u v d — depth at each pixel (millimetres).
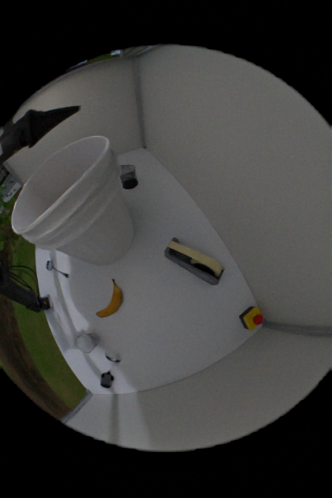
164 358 347
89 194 174
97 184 181
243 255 407
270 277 306
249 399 86
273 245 262
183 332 383
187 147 383
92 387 255
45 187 248
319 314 115
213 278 378
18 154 186
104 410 129
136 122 521
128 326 386
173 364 337
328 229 91
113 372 310
